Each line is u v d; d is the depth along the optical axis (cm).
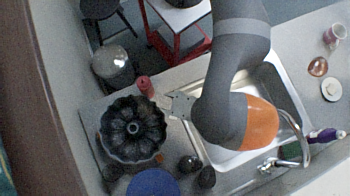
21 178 26.3
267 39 50.6
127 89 101.5
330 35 101.5
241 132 47.5
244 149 50.3
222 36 51.4
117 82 171.7
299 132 63.0
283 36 108.0
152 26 205.6
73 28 161.5
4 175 22.8
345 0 113.8
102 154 95.8
